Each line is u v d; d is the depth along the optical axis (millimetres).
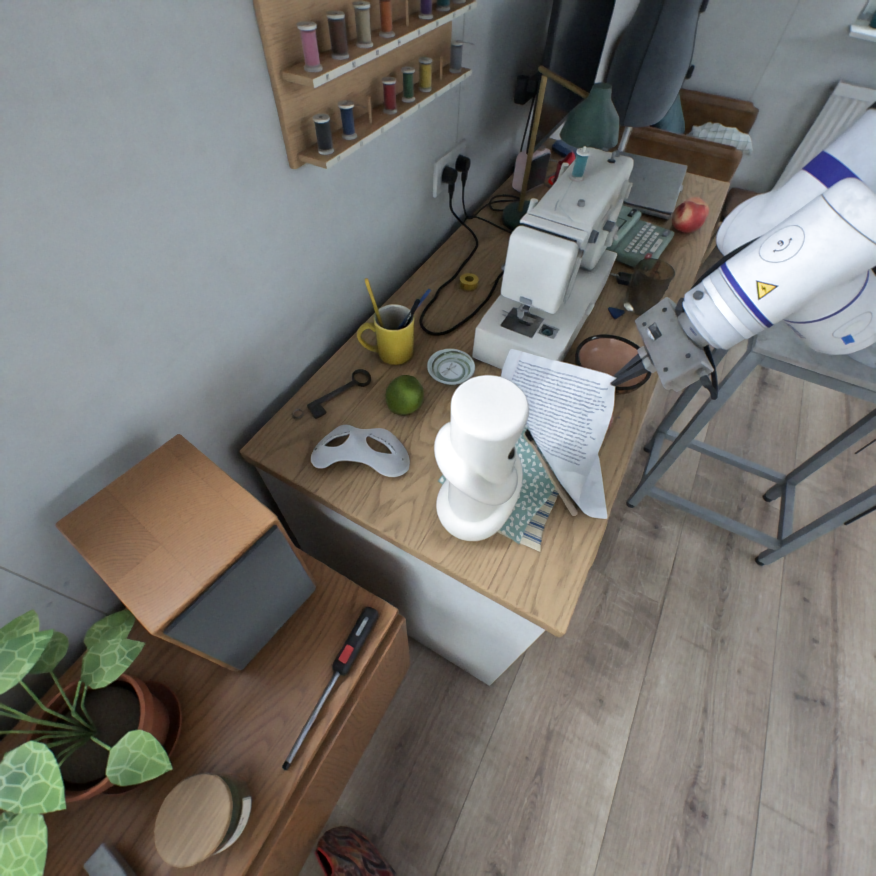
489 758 1168
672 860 1065
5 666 415
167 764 486
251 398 838
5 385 479
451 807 1110
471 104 1101
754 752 1191
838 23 1963
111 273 526
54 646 551
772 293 526
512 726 1210
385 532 725
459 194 1250
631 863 1060
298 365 925
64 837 572
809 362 952
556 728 1210
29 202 434
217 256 644
